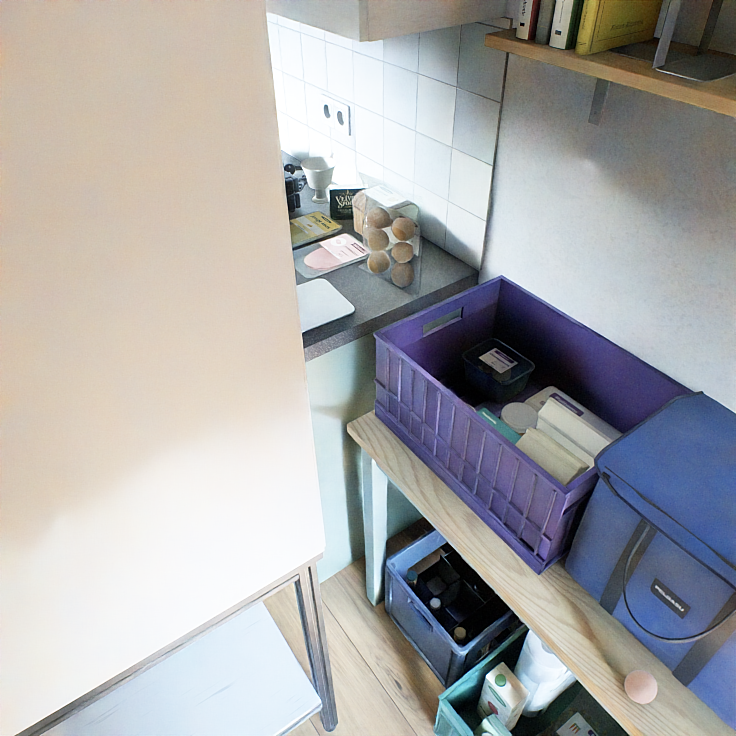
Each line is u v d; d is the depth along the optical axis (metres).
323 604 1.765
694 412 0.876
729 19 0.807
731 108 0.676
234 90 0.482
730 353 1.001
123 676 0.841
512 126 1.192
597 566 0.922
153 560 0.735
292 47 1.729
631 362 1.106
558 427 1.012
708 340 1.026
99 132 0.441
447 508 1.132
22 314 0.480
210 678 1.391
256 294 0.606
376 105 1.514
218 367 0.629
